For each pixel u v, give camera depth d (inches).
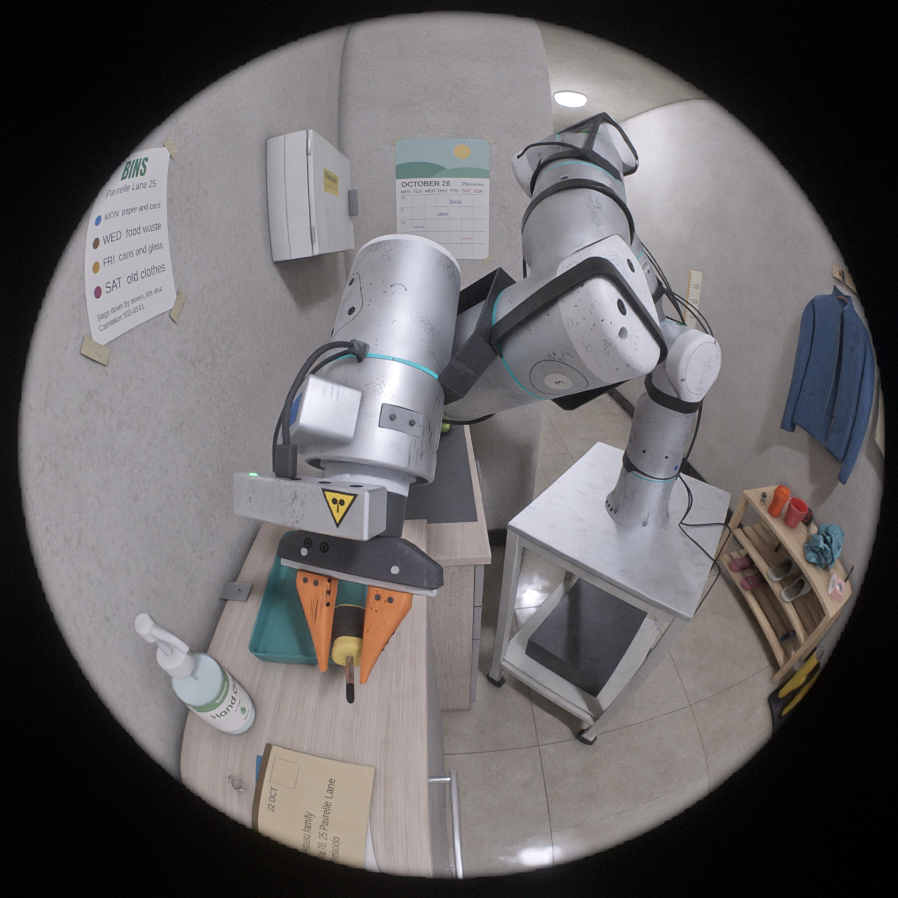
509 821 28.19
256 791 7.84
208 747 9.11
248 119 15.08
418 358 10.04
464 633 32.41
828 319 34.48
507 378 11.09
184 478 14.43
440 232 43.80
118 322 9.61
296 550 10.16
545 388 10.79
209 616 14.85
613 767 33.06
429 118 35.70
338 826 7.25
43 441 5.97
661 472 26.73
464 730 40.64
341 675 13.28
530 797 31.21
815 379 40.41
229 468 18.63
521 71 31.50
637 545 27.72
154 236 10.65
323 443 9.29
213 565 16.06
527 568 65.87
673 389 23.41
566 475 36.58
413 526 21.33
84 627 6.41
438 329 10.65
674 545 27.25
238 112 13.50
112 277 8.68
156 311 11.92
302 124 24.05
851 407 31.25
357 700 12.34
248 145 16.42
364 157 38.05
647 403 25.52
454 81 32.65
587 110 81.60
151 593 11.00
